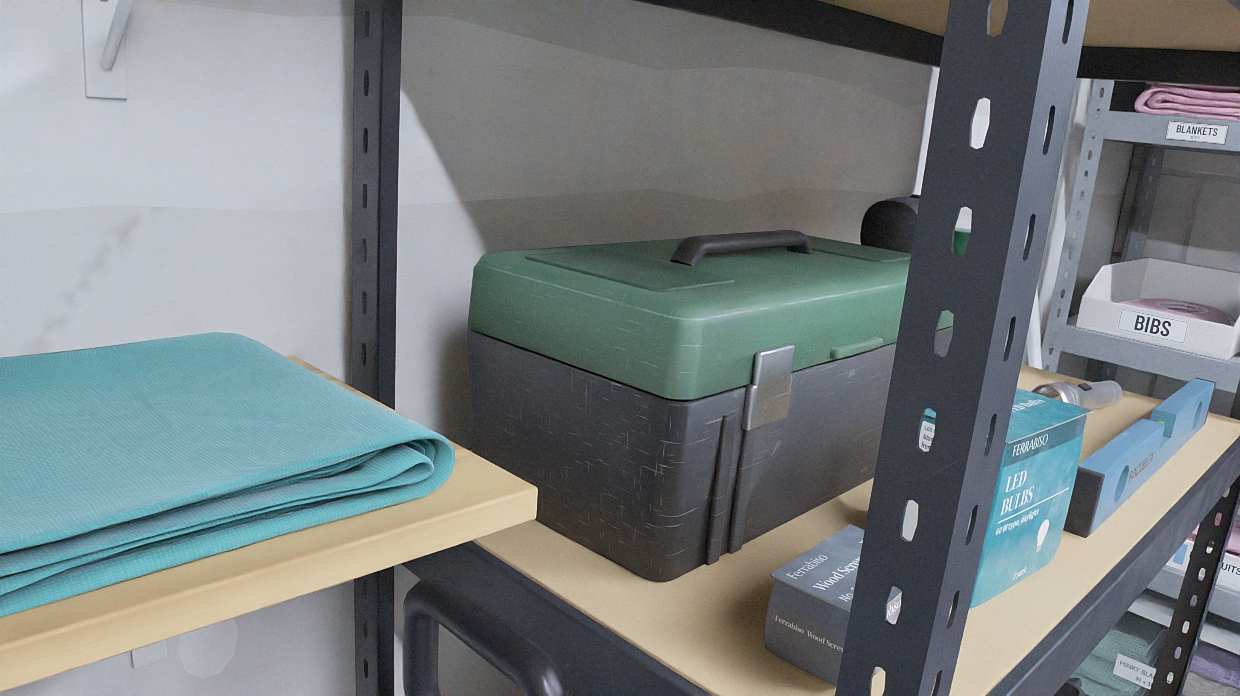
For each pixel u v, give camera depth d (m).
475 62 0.704
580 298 0.550
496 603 0.563
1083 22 0.304
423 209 0.705
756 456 0.583
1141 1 0.728
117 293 0.557
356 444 0.405
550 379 0.577
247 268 0.615
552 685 0.435
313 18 0.603
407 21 0.653
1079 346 1.674
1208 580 1.059
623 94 0.826
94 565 0.334
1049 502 0.581
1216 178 1.873
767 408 0.564
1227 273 1.835
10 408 0.447
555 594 0.533
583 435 0.565
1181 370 1.550
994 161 0.301
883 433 0.347
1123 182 1.985
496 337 0.609
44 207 0.515
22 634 0.299
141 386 0.495
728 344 0.525
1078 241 1.647
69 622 0.309
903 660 0.353
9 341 0.519
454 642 0.845
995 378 0.323
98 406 0.465
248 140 0.593
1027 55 0.288
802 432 0.622
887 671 0.359
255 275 0.620
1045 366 1.723
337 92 0.629
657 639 0.491
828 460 0.666
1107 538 0.663
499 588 0.558
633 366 0.524
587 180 0.821
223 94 0.573
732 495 0.575
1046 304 1.799
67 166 0.518
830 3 0.938
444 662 0.842
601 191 0.837
